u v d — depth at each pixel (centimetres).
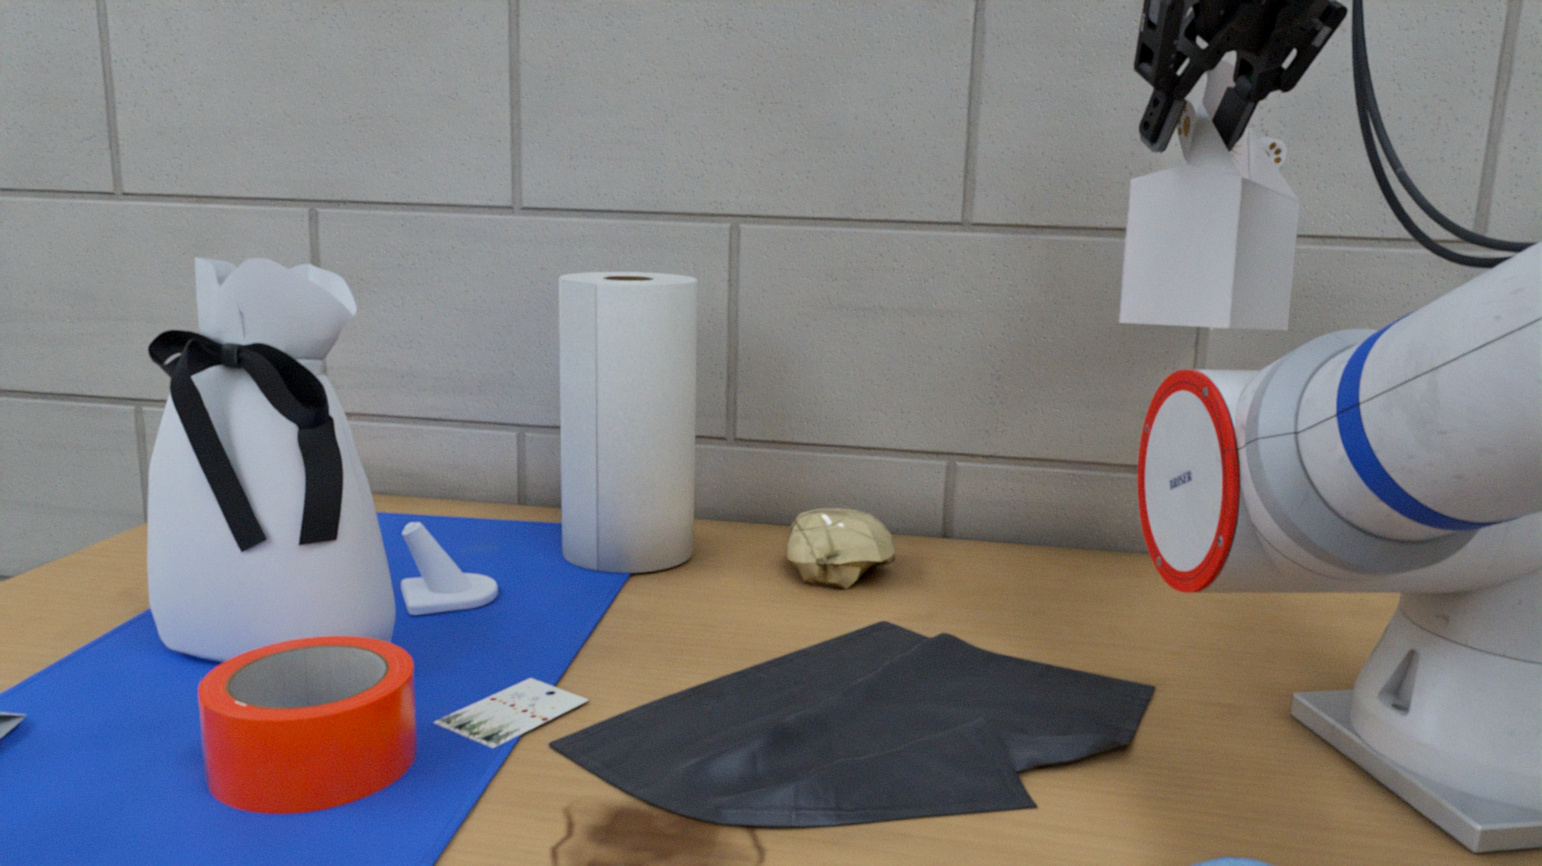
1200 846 57.2
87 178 112.6
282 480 69.1
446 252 108.0
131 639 77.3
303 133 107.9
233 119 108.8
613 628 82.2
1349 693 71.5
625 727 67.4
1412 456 44.6
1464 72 90.9
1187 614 88.1
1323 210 94.7
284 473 69.1
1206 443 57.6
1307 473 51.4
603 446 90.5
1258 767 65.2
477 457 111.9
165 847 54.2
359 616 70.9
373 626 71.9
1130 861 55.8
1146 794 62.0
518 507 110.5
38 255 115.2
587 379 89.8
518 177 105.4
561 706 69.5
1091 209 97.7
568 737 66.0
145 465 118.2
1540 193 91.7
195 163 110.4
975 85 97.1
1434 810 59.7
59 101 111.4
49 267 115.3
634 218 104.4
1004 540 104.9
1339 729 67.0
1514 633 59.0
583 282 88.5
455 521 104.9
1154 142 74.7
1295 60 73.3
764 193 102.0
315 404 69.0
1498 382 39.2
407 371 111.2
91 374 117.0
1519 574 58.2
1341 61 92.2
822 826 58.0
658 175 103.2
